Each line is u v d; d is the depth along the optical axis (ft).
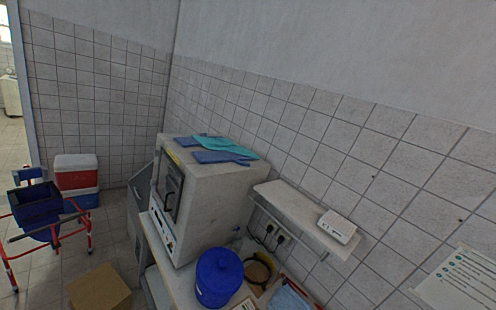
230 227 3.753
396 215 2.518
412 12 2.285
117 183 8.727
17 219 4.200
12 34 4.789
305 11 3.335
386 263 2.623
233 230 3.713
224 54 5.131
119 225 7.009
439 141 2.168
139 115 7.915
